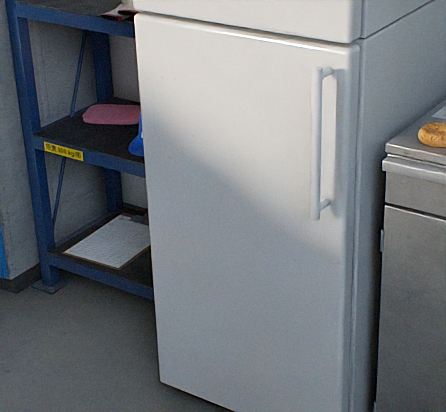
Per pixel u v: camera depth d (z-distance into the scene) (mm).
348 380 2405
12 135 3074
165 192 2450
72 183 3357
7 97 3020
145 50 2307
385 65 2157
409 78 2279
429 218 2135
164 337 2664
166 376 2722
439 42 2373
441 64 2416
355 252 2274
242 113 2219
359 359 2432
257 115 2197
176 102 2316
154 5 2240
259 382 2525
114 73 3291
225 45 2172
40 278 3346
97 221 3429
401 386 2360
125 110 3161
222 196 2349
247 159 2262
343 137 2093
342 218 2178
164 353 2689
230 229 2376
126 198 3492
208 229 2417
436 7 2308
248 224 2337
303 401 2463
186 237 2470
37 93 3120
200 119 2295
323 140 2124
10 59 2994
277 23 2075
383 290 2279
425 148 2089
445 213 2108
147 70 2327
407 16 2193
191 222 2440
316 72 1995
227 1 2124
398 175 2136
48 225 3200
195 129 2315
